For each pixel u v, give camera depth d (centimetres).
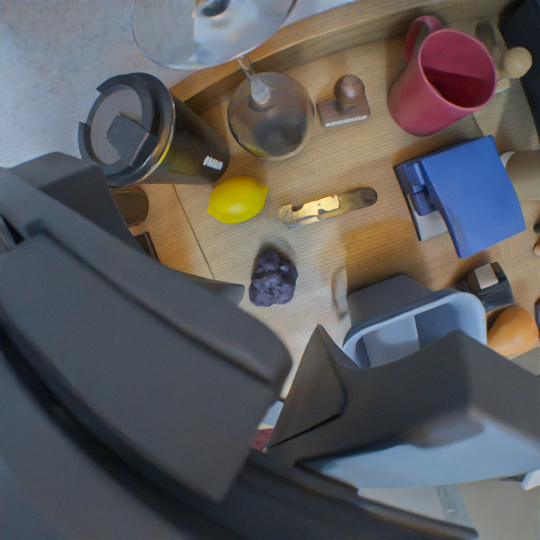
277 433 8.5
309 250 30.2
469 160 17.7
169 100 12.9
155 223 33.0
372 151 24.7
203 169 22.5
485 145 16.8
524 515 32.9
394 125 23.0
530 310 25.4
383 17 15.4
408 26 17.0
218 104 25.9
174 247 33.6
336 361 6.4
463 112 14.2
